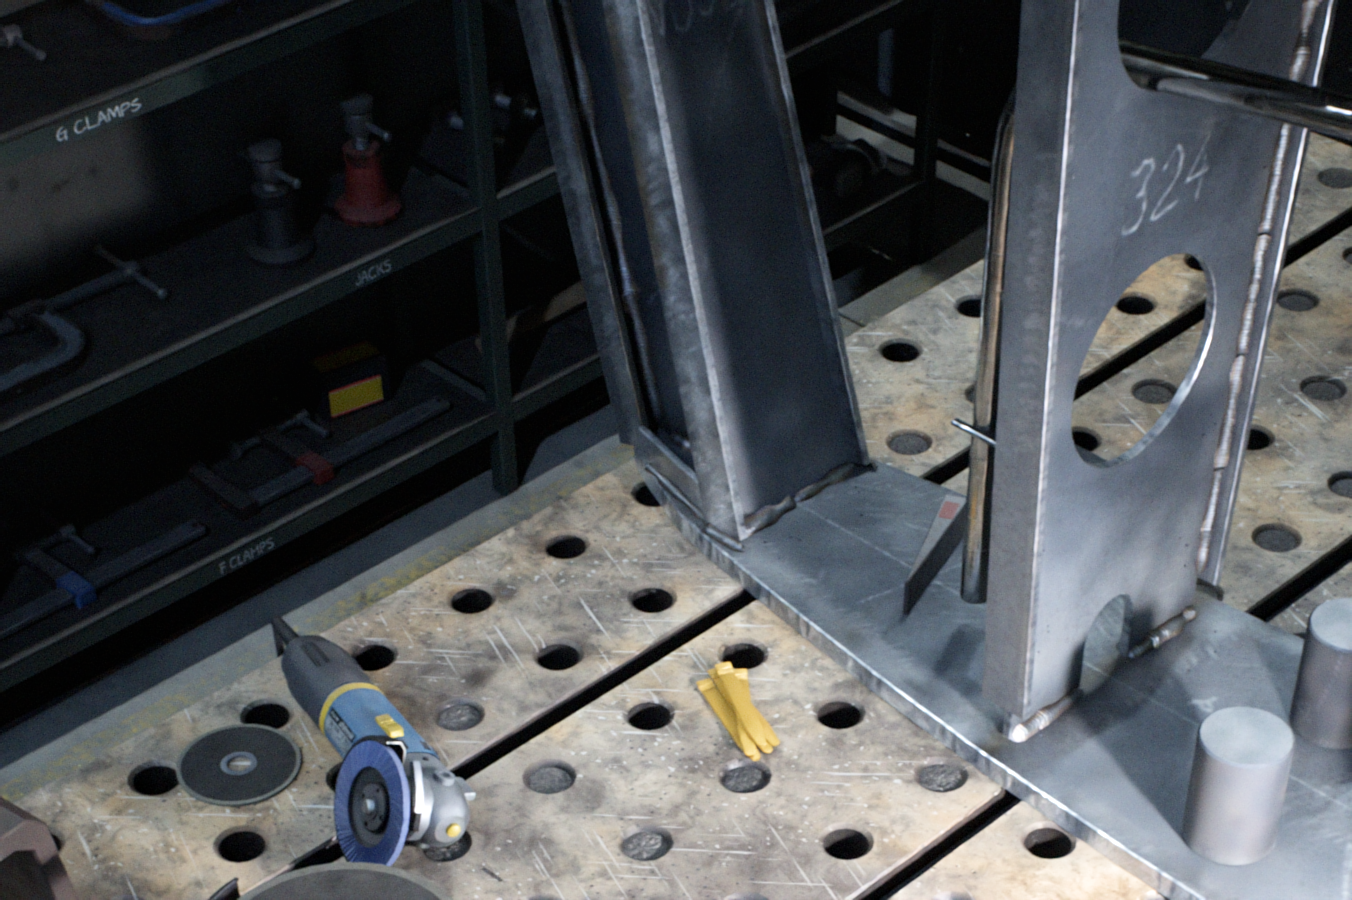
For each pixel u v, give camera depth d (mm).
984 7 4503
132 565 3637
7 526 3732
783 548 2564
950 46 4591
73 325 3447
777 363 2558
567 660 2514
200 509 3766
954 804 2318
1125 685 2399
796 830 2295
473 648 2493
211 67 3271
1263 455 2712
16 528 3734
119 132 3547
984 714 2371
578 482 4088
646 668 2525
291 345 3950
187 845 2290
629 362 2635
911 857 2274
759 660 2504
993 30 4512
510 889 2244
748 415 2550
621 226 2599
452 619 2526
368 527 3987
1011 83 4533
